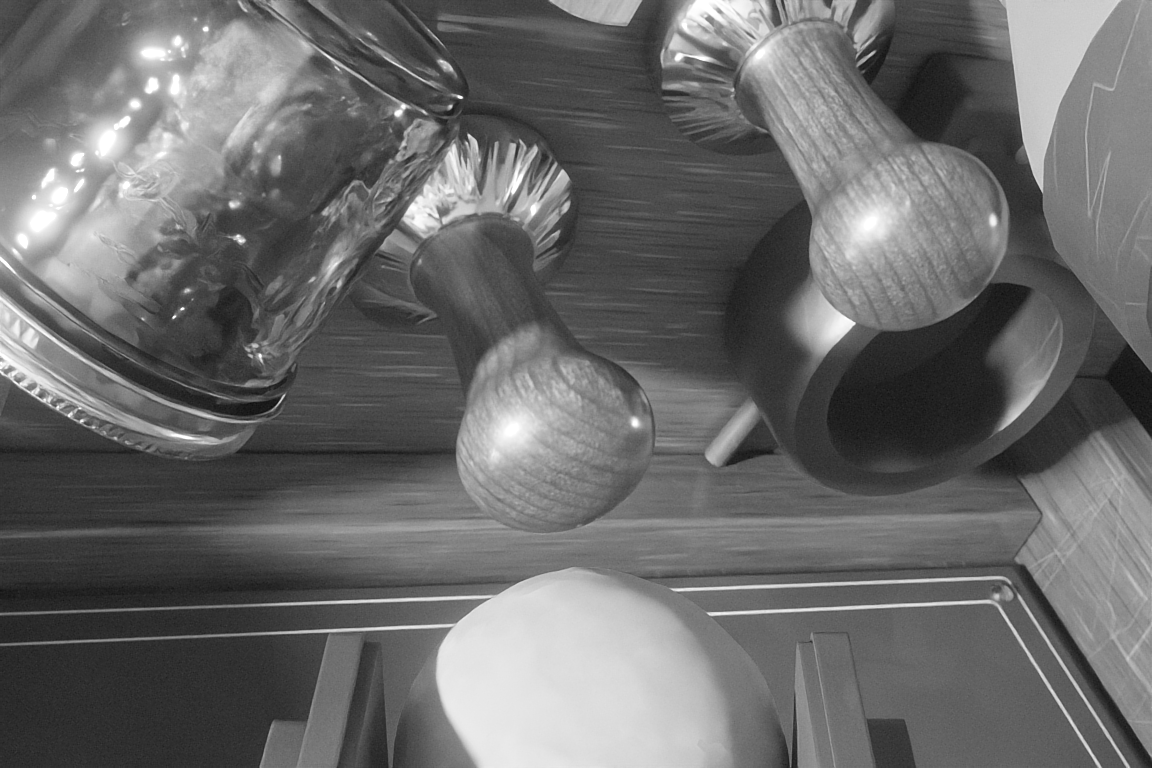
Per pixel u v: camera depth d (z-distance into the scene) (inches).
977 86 18.87
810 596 21.99
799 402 19.73
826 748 9.93
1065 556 23.39
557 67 17.78
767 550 22.16
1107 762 21.62
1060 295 20.01
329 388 19.58
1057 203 10.66
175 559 18.84
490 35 17.27
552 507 16.03
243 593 19.09
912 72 19.38
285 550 19.30
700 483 21.86
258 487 19.40
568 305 19.95
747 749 10.58
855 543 22.68
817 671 10.57
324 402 19.69
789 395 19.76
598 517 16.47
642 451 16.18
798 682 10.82
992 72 19.23
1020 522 23.60
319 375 19.41
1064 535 23.42
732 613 21.33
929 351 22.01
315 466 19.91
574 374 15.84
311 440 20.00
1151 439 23.33
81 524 18.22
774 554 22.27
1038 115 10.82
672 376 21.27
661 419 21.71
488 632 10.76
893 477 21.19
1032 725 21.65
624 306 20.25
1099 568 22.89
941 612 22.58
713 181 19.46
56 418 18.59
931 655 21.95
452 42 17.18
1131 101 9.86
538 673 10.43
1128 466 22.71
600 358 16.17
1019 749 21.28
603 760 10.16
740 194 19.71
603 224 19.34
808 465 20.51
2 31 15.57
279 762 10.32
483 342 16.66
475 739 10.42
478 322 16.84
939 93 19.01
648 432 16.20
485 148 17.43
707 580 21.59
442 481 20.40
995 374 21.49
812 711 10.23
